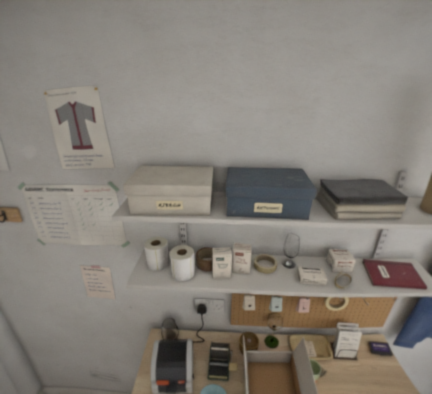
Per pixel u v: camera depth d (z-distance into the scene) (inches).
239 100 34.53
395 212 32.56
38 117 36.74
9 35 32.20
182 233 43.96
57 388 70.79
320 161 37.71
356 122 35.02
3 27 31.92
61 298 53.64
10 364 60.95
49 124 37.16
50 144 38.54
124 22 30.96
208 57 32.45
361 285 38.60
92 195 42.04
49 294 53.38
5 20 31.60
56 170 40.42
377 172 38.01
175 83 33.99
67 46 32.36
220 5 29.78
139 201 32.65
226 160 38.30
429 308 46.32
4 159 39.83
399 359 57.89
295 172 35.61
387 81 32.40
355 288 38.09
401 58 31.09
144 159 38.89
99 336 58.68
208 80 33.64
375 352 48.75
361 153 36.89
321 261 43.60
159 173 35.04
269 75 33.02
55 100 35.54
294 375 44.63
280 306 47.76
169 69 33.27
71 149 38.61
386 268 41.05
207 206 32.82
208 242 45.22
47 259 48.90
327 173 38.48
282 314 51.15
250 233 43.93
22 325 59.17
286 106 34.58
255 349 49.14
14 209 43.43
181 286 38.35
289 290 37.80
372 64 31.64
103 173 40.26
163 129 36.74
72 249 47.39
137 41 31.93
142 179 33.05
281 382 44.82
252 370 46.99
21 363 63.75
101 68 33.52
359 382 44.34
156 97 34.88
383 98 33.39
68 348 62.07
